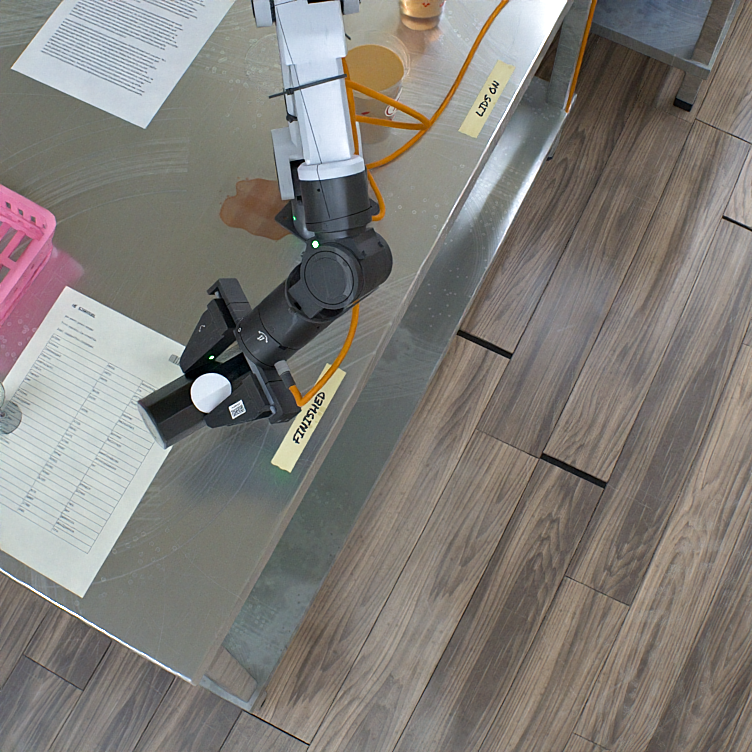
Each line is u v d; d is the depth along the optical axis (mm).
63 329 1336
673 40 2326
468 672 1977
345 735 1935
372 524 2095
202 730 1943
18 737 1939
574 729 1927
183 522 1237
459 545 2075
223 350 1170
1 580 2061
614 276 2293
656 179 2383
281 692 1970
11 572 1216
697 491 2103
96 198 1409
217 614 1194
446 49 1489
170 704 1963
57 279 1364
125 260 1372
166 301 1348
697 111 2452
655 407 2175
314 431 1278
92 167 1428
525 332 2247
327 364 1311
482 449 2150
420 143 1430
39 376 1312
